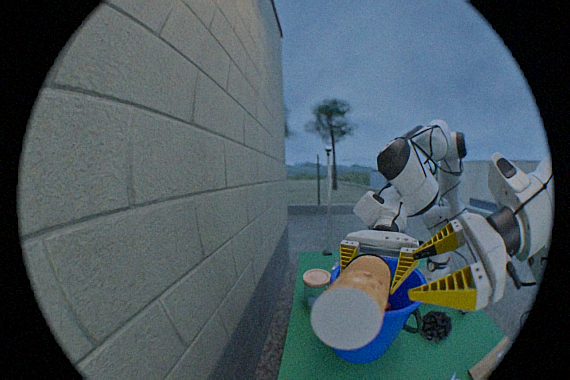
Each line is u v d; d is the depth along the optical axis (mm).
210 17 305
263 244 1099
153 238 266
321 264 941
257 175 1000
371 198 312
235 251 669
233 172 671
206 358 328
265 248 1144
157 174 282
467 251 1570
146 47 154
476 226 97
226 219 607
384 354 289
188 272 369
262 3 794
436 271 495
